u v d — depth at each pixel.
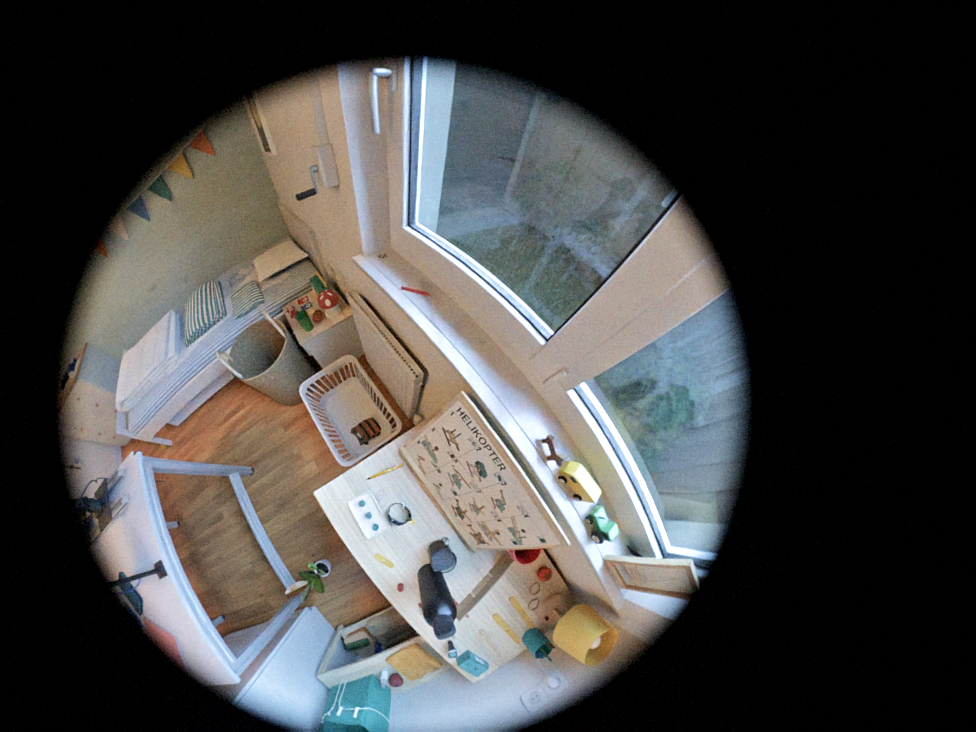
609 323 0.199
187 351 1.020
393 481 0.657
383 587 0.542
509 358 0.461
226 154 0.567
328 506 0.626
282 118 0.295
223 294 1.184
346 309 1.087
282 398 1.215
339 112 0.187
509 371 0.450
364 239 0.516
